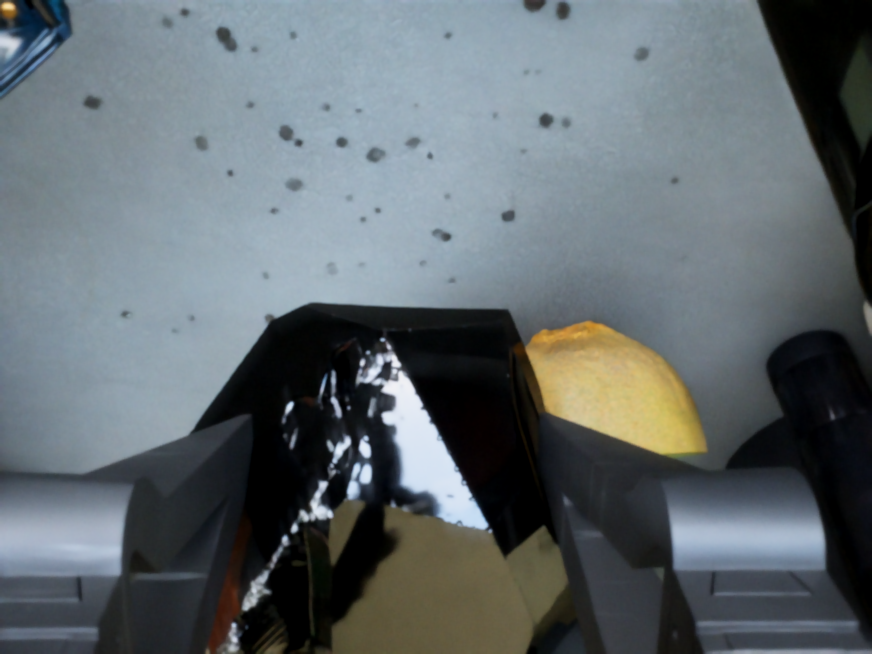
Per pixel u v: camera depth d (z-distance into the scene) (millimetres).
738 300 338
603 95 276
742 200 309
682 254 321
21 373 316
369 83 264
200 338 316
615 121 283
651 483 166
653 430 301
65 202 276
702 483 162
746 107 286
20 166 266
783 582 156
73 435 338
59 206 276
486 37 260
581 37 263
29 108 255
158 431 343
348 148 277
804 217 317
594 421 302
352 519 205
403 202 292
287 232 293
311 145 274
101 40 246
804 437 339
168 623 194
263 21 248
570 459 210
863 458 325
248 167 276
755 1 263
